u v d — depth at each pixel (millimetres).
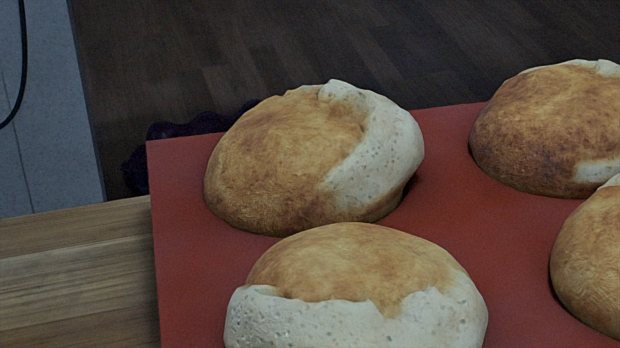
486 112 391
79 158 1556
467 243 348
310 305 273
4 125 1459
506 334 308
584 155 370
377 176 356
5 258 398
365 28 2943
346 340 272
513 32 2932
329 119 364
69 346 355
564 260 320
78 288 383
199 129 2176
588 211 329
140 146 2247
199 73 2684
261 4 3085
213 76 2670
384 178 358
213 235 350
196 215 360
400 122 365
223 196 355
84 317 369
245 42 2852
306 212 346
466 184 380
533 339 307
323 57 2776
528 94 390
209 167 368
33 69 1470
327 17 3007
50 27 1450
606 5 3111
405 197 373
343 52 2805
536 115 379
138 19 2978
